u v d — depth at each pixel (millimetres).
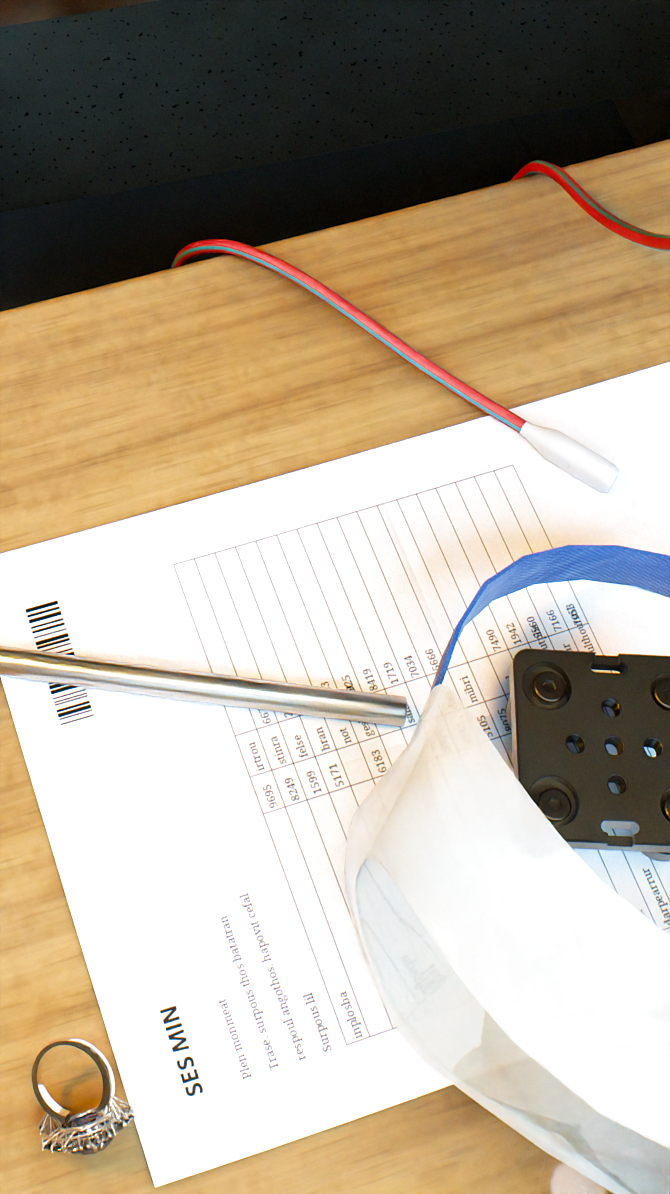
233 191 1408
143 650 512
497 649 513
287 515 538
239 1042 447
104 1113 422
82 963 460
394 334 577
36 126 1759
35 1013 452
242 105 1779
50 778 489
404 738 497
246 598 522
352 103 1783
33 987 456
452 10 1858
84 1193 425
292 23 1844
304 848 478
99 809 484
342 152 1432
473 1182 428
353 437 555
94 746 494
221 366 569
